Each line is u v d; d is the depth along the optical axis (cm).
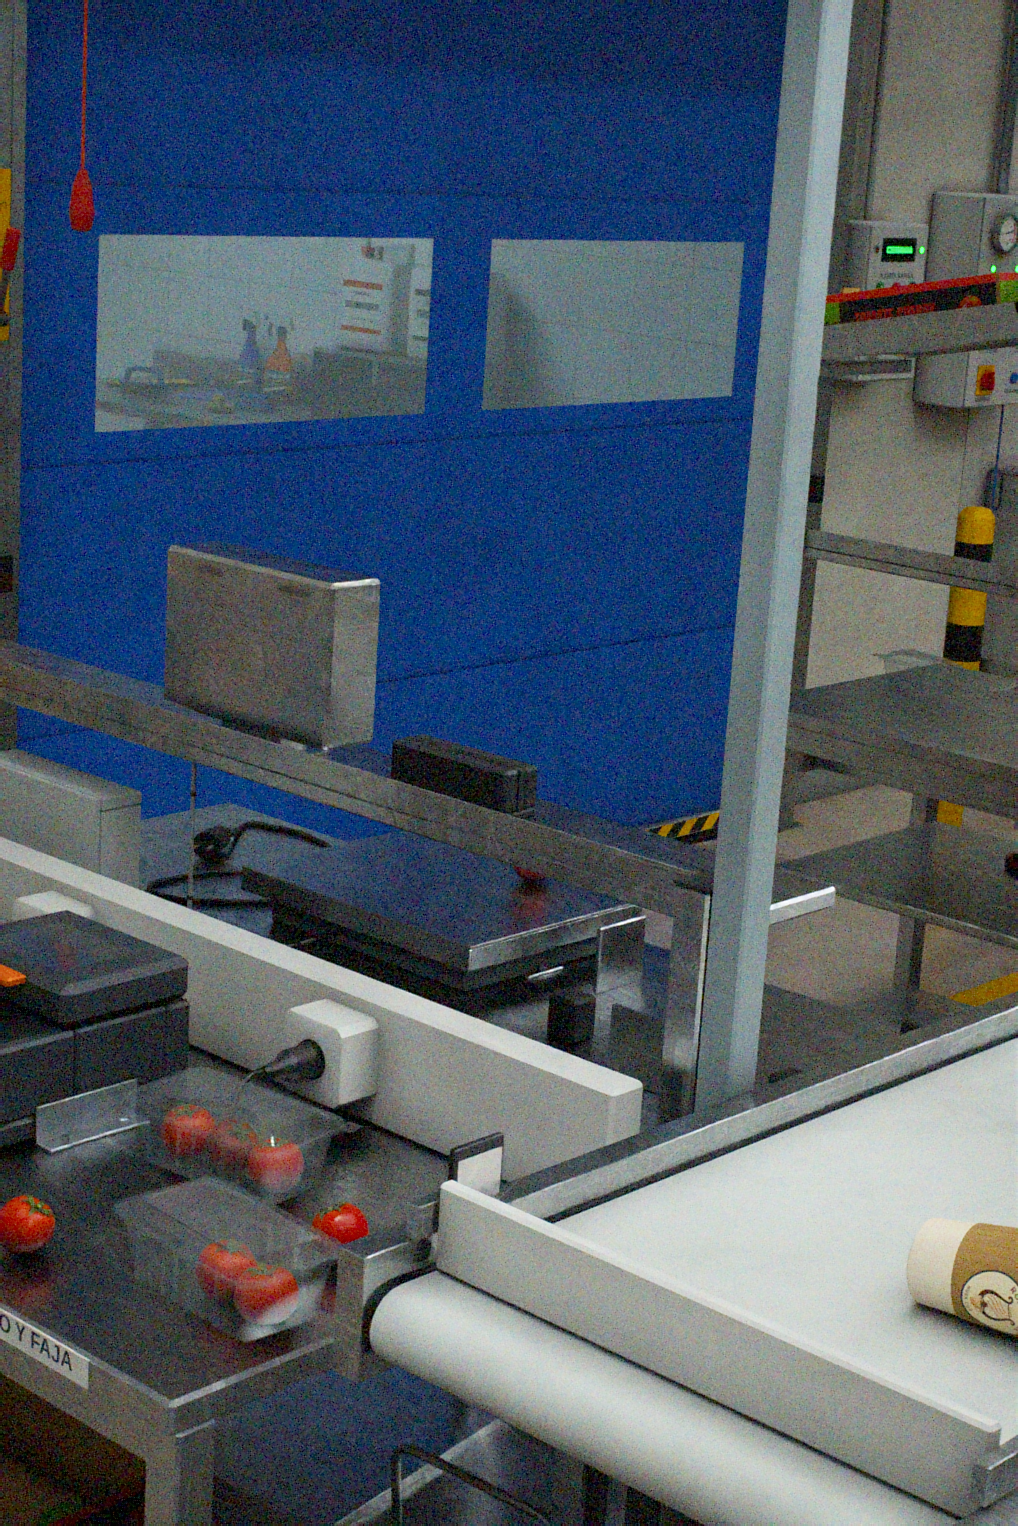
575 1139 233.6
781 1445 175.9
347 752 282.3
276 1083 261.6
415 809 258.5
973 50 684.8
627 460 604.8
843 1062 240.6
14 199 456.2
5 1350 213.5
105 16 471.0
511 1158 239.6
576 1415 181.3
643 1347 184.4
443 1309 192.7
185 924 268.3
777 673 221.8
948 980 560.6
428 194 540.8
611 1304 186.0
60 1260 219.2
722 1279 200.6
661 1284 182.4
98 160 476.7
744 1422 178.7
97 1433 272.9
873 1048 244.8
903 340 421.5
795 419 215.9
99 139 475.9
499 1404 186.1
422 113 534.5
